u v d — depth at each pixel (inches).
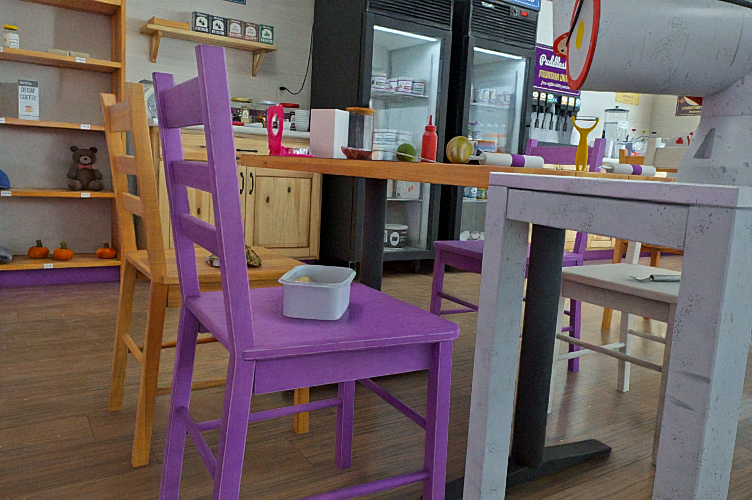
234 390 34.33
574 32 26.01
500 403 27.43
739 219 16.23
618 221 20.02
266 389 35.62
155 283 52.84
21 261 122.47
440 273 89.92
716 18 22.41
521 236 26.52
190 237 42.00
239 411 34.68
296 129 146.47
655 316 60.48
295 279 45.65
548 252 51.86
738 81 23.45
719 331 16.58
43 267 121.36
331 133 76.79
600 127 234.58
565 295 69.26
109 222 138.93
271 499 50.26
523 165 46.39
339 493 39.31
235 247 33.14
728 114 23.81
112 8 125.29
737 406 17.38
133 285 64.77
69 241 134.84
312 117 77.86
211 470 37.65
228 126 31.97
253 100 155.09
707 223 16.87
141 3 137.09
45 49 126.99
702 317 17.01
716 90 24.14
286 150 74.63
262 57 149.60
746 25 22.37
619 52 23.04
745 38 22.45
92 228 137.10
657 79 23.76
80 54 121.16
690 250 17.37
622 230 19.86
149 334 53.19
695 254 17.22
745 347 17.13
